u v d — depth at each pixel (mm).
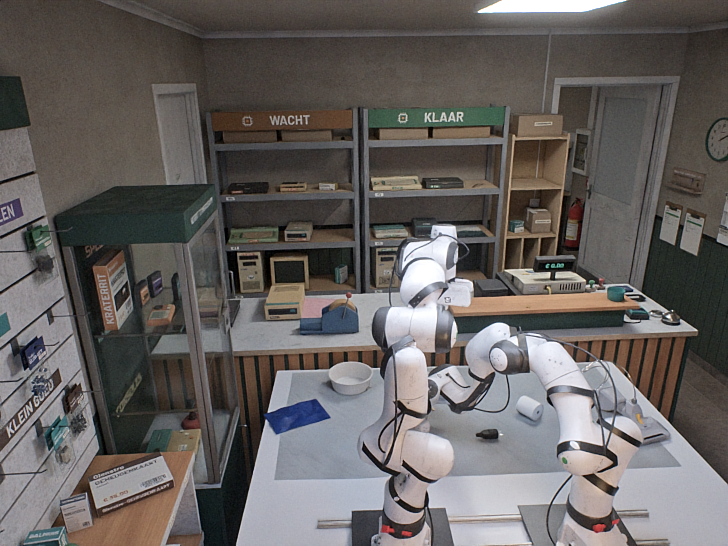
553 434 2044
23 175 1499
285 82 4059
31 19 1619
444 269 1668
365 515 1643
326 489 1787
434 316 1328
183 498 1972
